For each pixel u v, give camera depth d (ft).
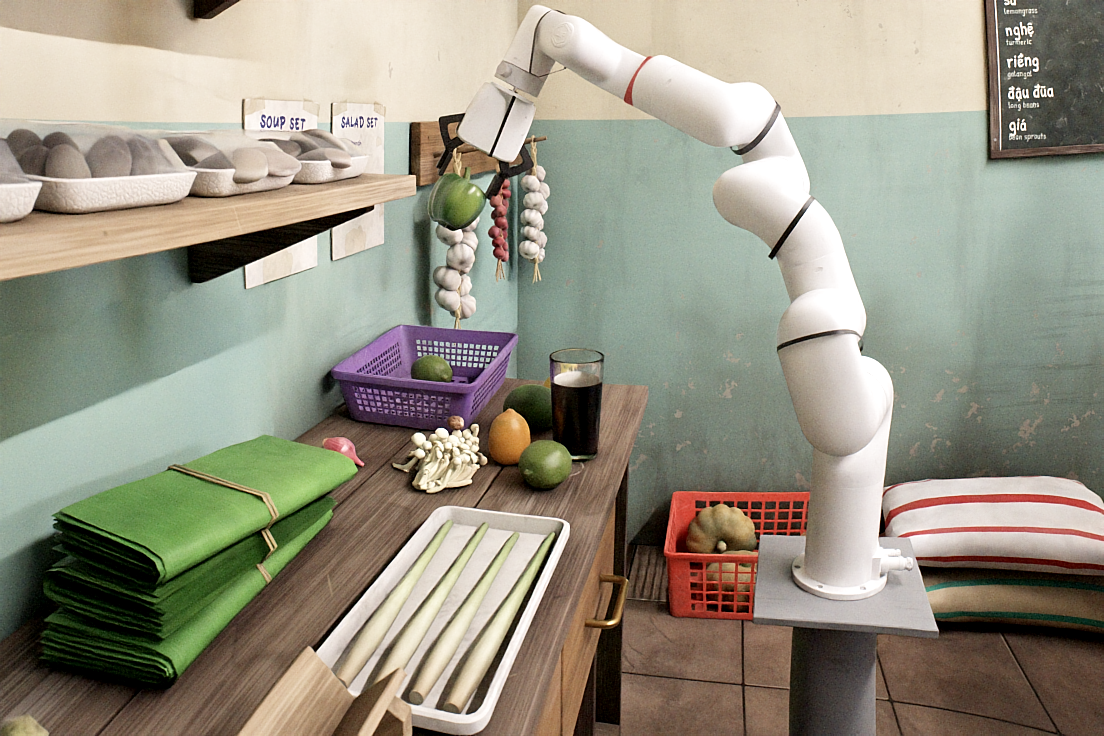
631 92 3.976
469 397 3.515
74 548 1.727
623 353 6.950
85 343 2.215
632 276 7.033
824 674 2.706
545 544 2.397
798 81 6.933
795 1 7.030
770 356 6.650
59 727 1.507
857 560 2.778
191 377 2.717
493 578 2.178
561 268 7.187
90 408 2.186
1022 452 5.962
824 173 6.773
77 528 1.736
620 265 7.071
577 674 2.286
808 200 3.142
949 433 6.155
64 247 1.233
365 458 3.181
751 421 6.597
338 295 3.934
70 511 1.783
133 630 1.668
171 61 2.787
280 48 3.544
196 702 1.579
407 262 4.831
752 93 3.560
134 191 1.564
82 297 2.234
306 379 3.541
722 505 6.226
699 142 7.062
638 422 3.771
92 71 2.380
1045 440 5.929
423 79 5.235
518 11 7.599
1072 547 4.724
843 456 2.707
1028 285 6.190
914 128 6.638
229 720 1.533
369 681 1.677
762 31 7.063
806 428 2.779
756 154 3.672
